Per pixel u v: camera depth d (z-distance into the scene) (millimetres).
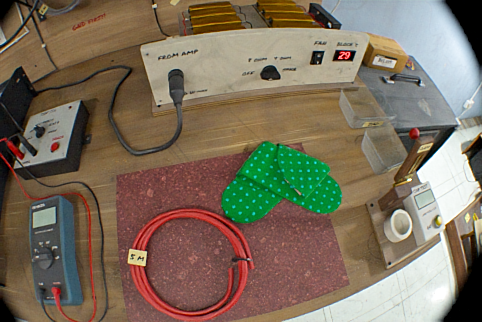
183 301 312
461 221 1077
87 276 322
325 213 381
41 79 618
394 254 321
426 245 320
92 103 528
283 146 434
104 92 547
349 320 915
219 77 465
